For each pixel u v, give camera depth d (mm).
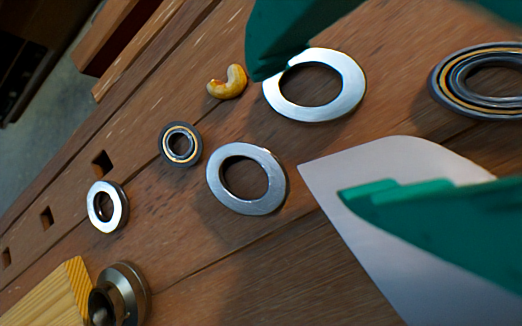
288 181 128
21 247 293
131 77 222
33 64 1868
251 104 150
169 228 171
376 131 112
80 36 1746
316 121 119
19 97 2008
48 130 1805
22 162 1981
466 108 96
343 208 79
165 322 161
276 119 140
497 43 91
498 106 88
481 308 61
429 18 108
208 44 177
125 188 204
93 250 215
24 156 1976
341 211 79
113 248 201
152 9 259
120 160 213
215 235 150
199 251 155
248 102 151
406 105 108
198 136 161
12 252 305
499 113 88
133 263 186
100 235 213
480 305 61
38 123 1922
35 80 1881
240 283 137
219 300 142
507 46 90
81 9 1586
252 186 142
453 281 63
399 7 115
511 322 60
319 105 128
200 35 183
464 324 64
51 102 1848
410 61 109
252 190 141
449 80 96
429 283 65
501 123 91
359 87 111
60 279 207
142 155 198
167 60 199
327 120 117
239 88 149
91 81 1567
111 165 256
